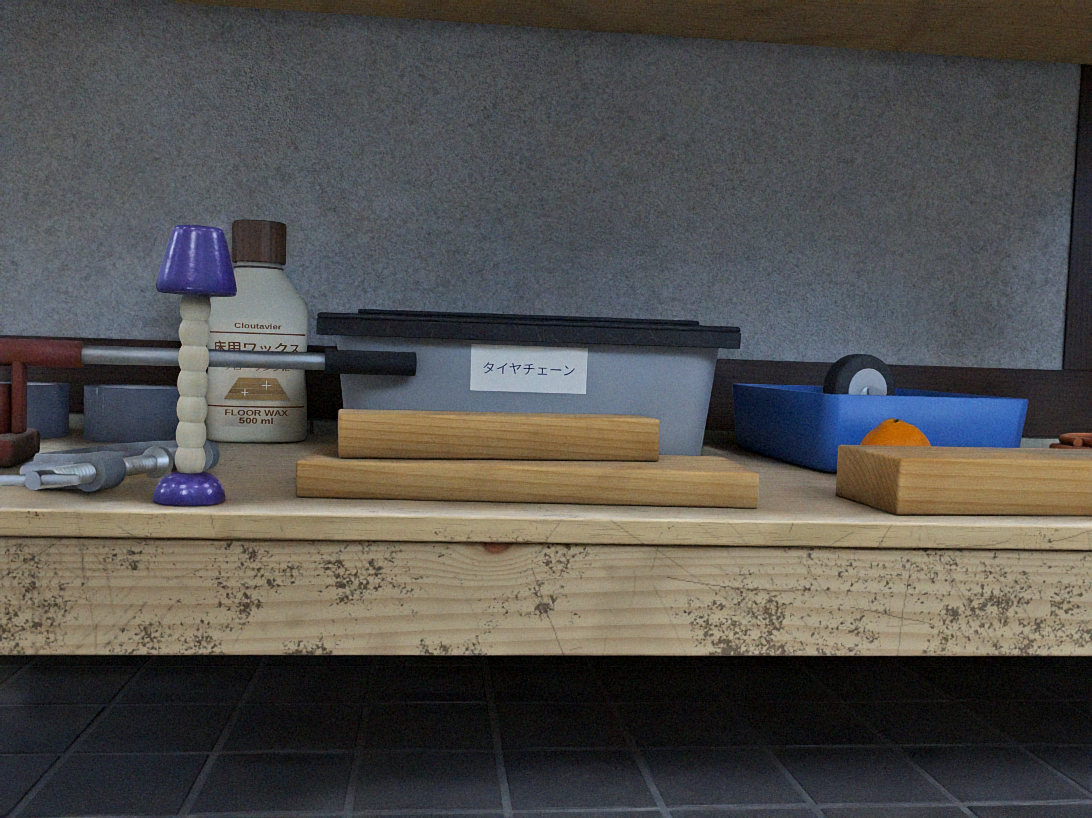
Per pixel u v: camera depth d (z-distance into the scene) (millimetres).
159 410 981
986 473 685
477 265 1180
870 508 706
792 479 859
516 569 628
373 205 1164
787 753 887
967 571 660
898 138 1224
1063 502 697
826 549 649
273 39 1141
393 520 613
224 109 1140
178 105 1135
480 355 894
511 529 621
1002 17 1021
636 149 1191
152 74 1130
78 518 594
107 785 779
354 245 1164
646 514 647
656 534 631
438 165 1168
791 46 1203
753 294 1217
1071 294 1254
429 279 1175
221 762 829
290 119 1148
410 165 1165
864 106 1217
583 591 634
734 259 1212
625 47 1183
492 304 1185
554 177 1183
